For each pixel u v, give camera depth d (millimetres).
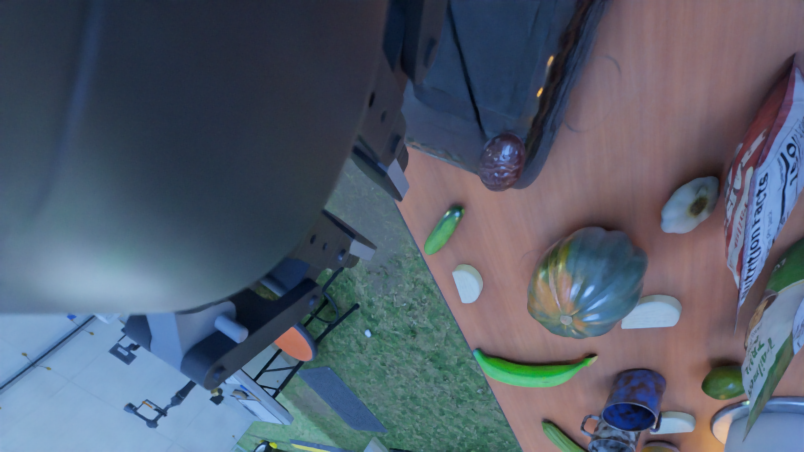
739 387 496
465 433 2628
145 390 2219
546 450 956
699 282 461
